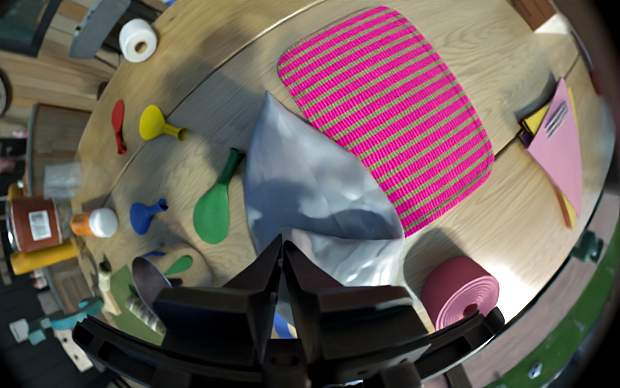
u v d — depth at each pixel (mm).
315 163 137
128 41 164
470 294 99
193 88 198
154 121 208
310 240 123
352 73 153
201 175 197
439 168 140
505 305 118
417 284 151
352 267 111
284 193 142
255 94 179
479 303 97
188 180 202
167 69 208
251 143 143
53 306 436
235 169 181
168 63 207
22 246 141
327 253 120
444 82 133
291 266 82
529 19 74
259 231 154
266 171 142
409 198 148
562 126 78
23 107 524
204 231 195
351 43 151
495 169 127
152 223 223
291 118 138
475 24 116
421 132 143
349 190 138
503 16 98
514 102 114
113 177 247
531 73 98
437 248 146
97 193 271
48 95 762
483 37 116
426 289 140
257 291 56
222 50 186
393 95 147
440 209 141
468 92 131
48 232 240
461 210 139
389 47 144
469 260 127
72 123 1121
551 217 99
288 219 143
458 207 140
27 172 548
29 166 575
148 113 213
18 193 257
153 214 210
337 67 156
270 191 144
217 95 189
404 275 154
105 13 556
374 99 151
